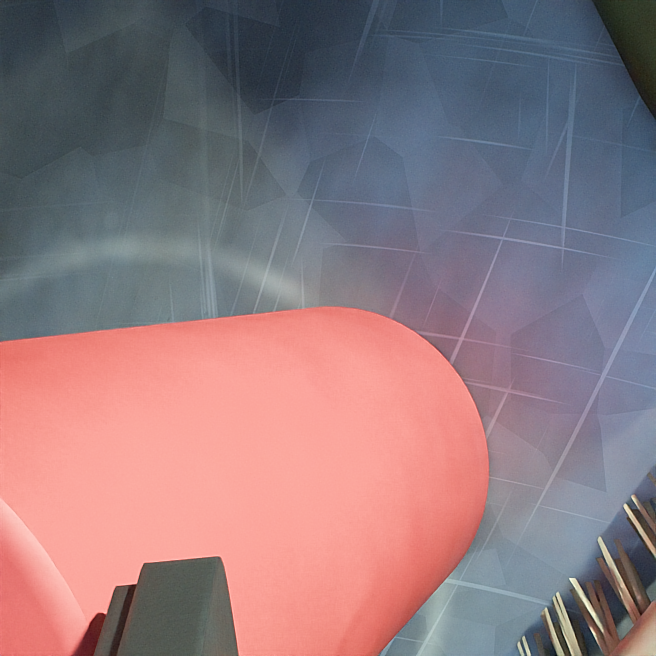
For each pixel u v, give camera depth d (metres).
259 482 0.134
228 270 0.248
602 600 0.236
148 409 0.125
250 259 0.246
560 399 0.239
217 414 0.137
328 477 0.153
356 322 0.220
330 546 0.147
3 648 0.095
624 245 0.230
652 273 0.230
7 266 0.258
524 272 0.235
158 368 0.138
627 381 0.236
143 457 0.116
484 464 0.238
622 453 0.239
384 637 0.183
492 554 0.248
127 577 0.103
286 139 0.240
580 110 0.227
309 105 0.237
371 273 0.242
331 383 0.175
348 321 0.218
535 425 0.241
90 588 0.097
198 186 0.245
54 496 0.100
